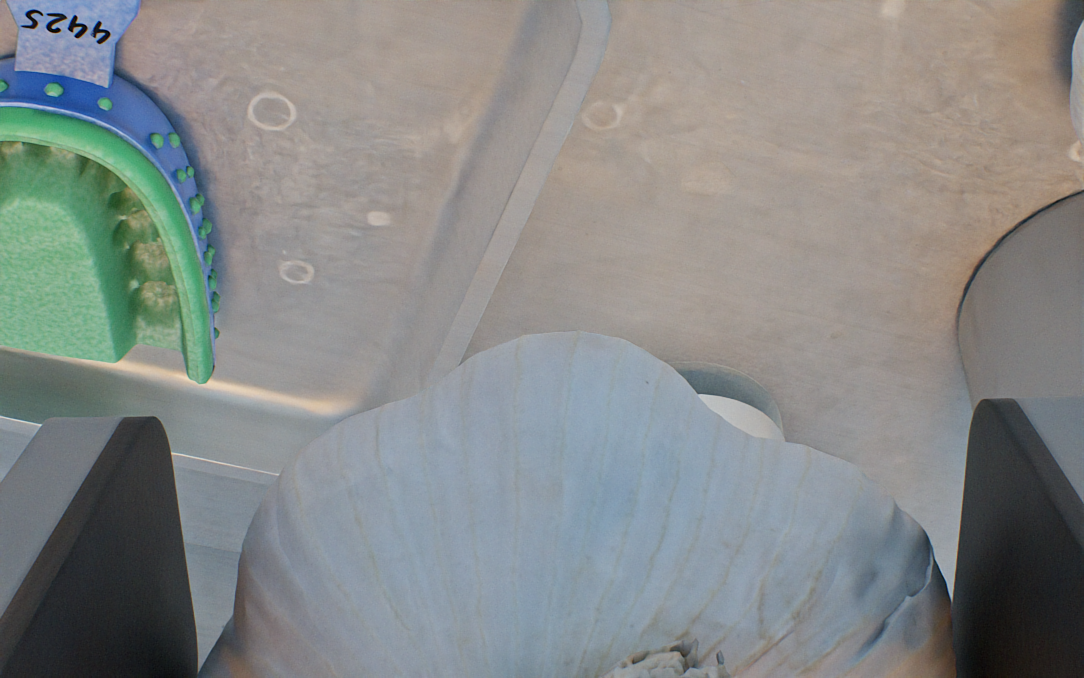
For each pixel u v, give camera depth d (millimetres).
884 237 309
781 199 301
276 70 272
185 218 272
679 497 88
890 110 284
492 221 279
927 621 88
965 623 97
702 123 286
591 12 243
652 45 272
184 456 325
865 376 341
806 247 311
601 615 81
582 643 80
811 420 352
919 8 267
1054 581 78
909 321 328
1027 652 83
